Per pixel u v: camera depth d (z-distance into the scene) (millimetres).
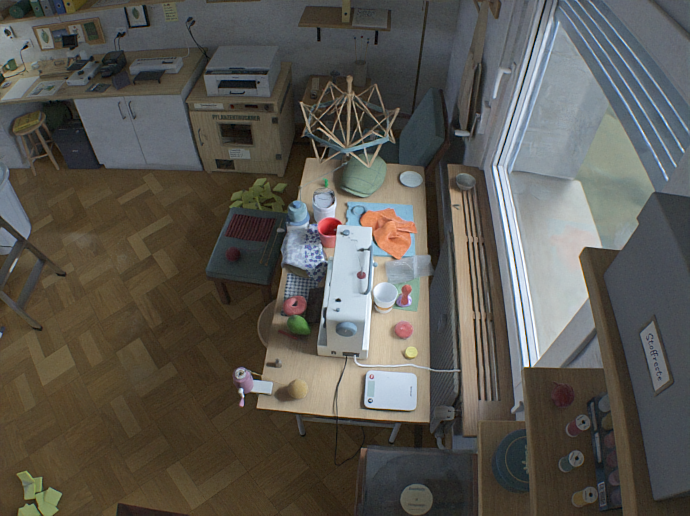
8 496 1854
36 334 2451
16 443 2031
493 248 1789
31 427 2098
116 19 2838
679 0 612
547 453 688
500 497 920
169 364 2399
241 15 2841
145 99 2768
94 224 2996
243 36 2973
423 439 2201
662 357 359
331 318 1443
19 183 3263
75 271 2748
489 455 981
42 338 2438
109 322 2536
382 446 2177
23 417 2127
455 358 1726
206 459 2098
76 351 2406
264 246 2459
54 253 2831
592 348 940
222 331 2538
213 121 2903
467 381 1451
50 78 2877
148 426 2178
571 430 694
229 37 2981
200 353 2449
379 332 1734
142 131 2987
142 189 3209
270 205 3129
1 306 2551
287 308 1754
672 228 357
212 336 2516
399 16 2787
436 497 1301
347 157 2263
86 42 2967
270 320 2071
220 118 2881
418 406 1559
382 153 2864
